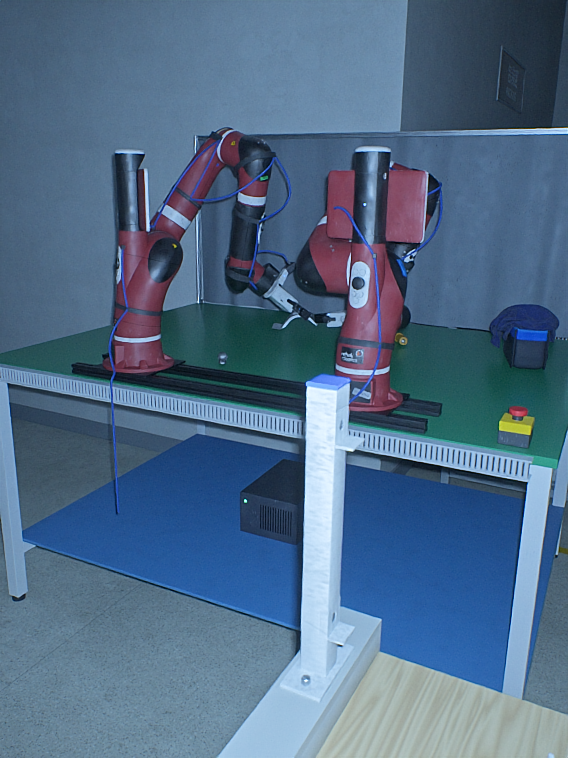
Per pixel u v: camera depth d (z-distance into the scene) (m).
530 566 1.551
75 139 3.595
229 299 3.282
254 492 2.441
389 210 1.598
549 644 2.259
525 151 2.542
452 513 2.648
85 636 2.264
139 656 2.172
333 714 0.924
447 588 2.153
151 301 1.924
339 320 2.311
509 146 2.570
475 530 2.520
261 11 2.954
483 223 2.681
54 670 2.105
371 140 2.789
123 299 1.932
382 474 2.997
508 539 2.459
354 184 1.592
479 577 2.216
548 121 6.357
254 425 1.755
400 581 2.187
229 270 2.210
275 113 3.034
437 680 1.028
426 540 2.443
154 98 3.309
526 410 1.526
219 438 3.392
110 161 3.522
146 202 1.800
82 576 2.608
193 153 3.279
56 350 2.334
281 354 2.326
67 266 3.833
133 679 2.071
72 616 2.367
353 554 2.343
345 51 2.825
